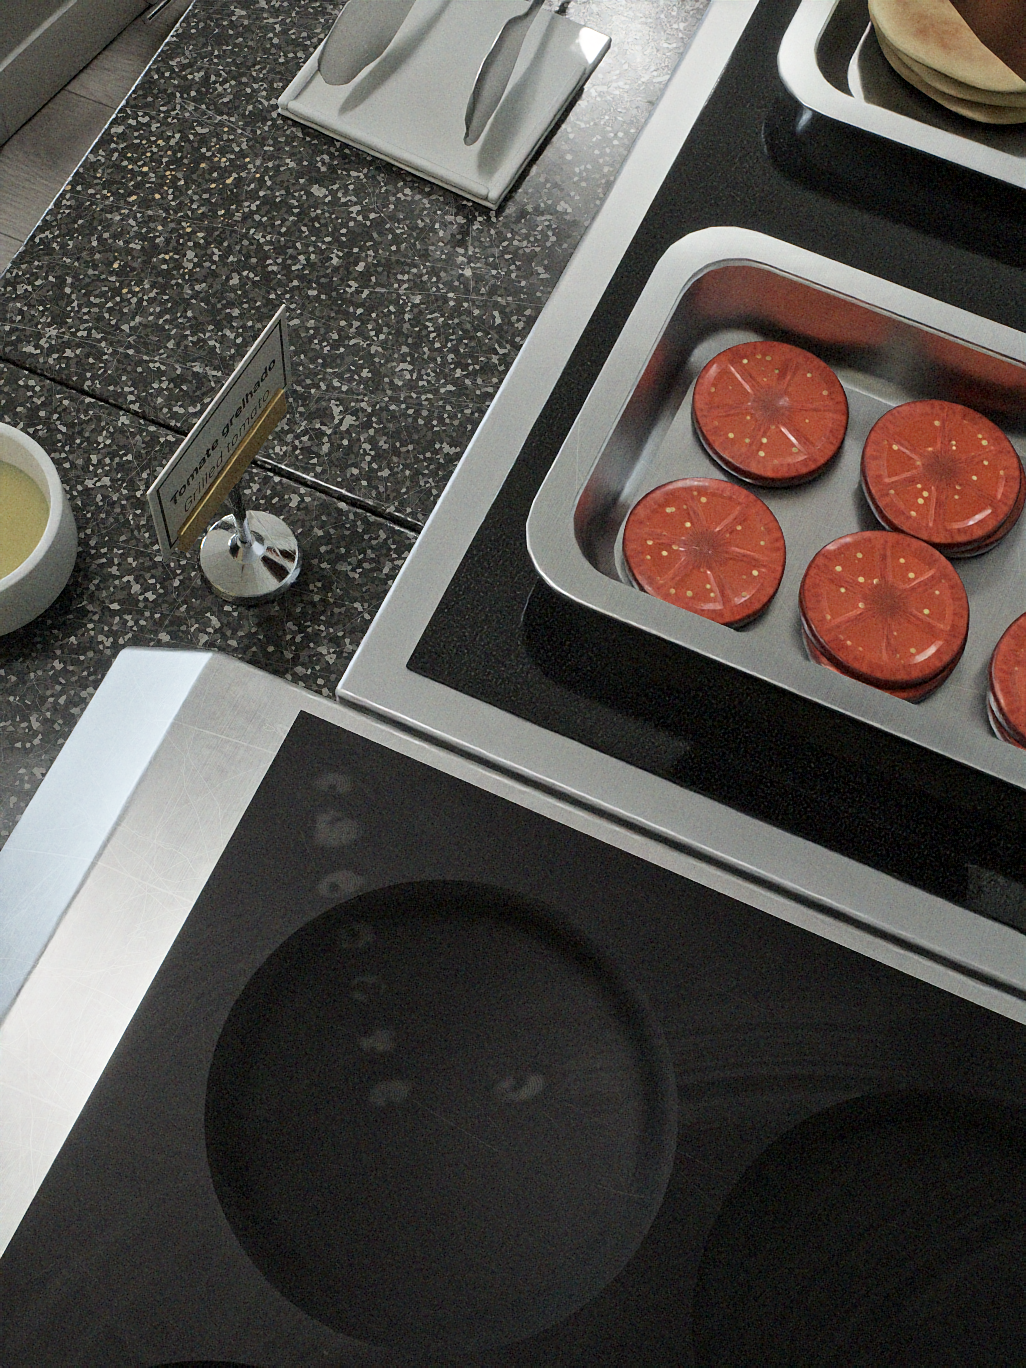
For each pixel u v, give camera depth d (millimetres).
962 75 763
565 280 756
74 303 773
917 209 771
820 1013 533
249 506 735
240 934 539
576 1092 530
